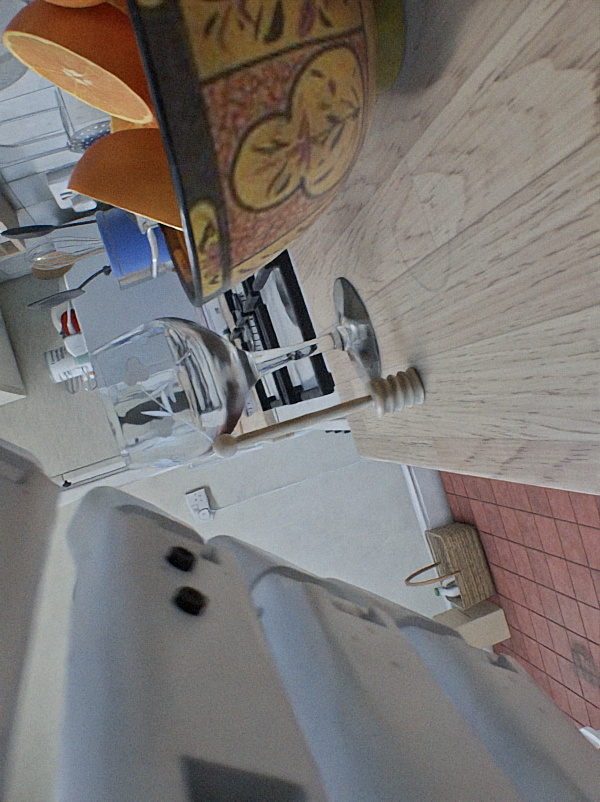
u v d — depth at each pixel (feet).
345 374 1.700
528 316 0.773
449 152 0.818
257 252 0.782
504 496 8.710
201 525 10.409
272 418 3.824
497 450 0.977
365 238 1.225
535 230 0.699
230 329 3.987
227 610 0.192
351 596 0.345
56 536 10.073
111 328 4.751
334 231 1.393
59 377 5.128
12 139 3.558
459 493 10.308
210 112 0.596
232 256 0.749
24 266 5.885
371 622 0.240
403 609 0.317
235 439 1.159
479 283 0.863
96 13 0.799
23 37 0.808
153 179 0.718
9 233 3.953
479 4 0.639
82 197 4.458
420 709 0.190
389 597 10.822
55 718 9.979
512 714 0.221
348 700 0.184
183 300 4.832
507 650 10.356
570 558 7.439
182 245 1.085
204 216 0.667
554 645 8.550
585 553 7.079
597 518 6.620
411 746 0.167
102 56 0.799
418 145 0.892
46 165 4.047
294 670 0.213
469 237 0.847
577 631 7.779
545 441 0.829
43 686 9.969
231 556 0.235
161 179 0.719
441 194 0.879
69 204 4.592
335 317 1.613
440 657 0.259
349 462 10.779
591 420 0.714
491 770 0.173
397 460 1.501
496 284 0.821
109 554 0.202
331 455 10.739
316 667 0.203
